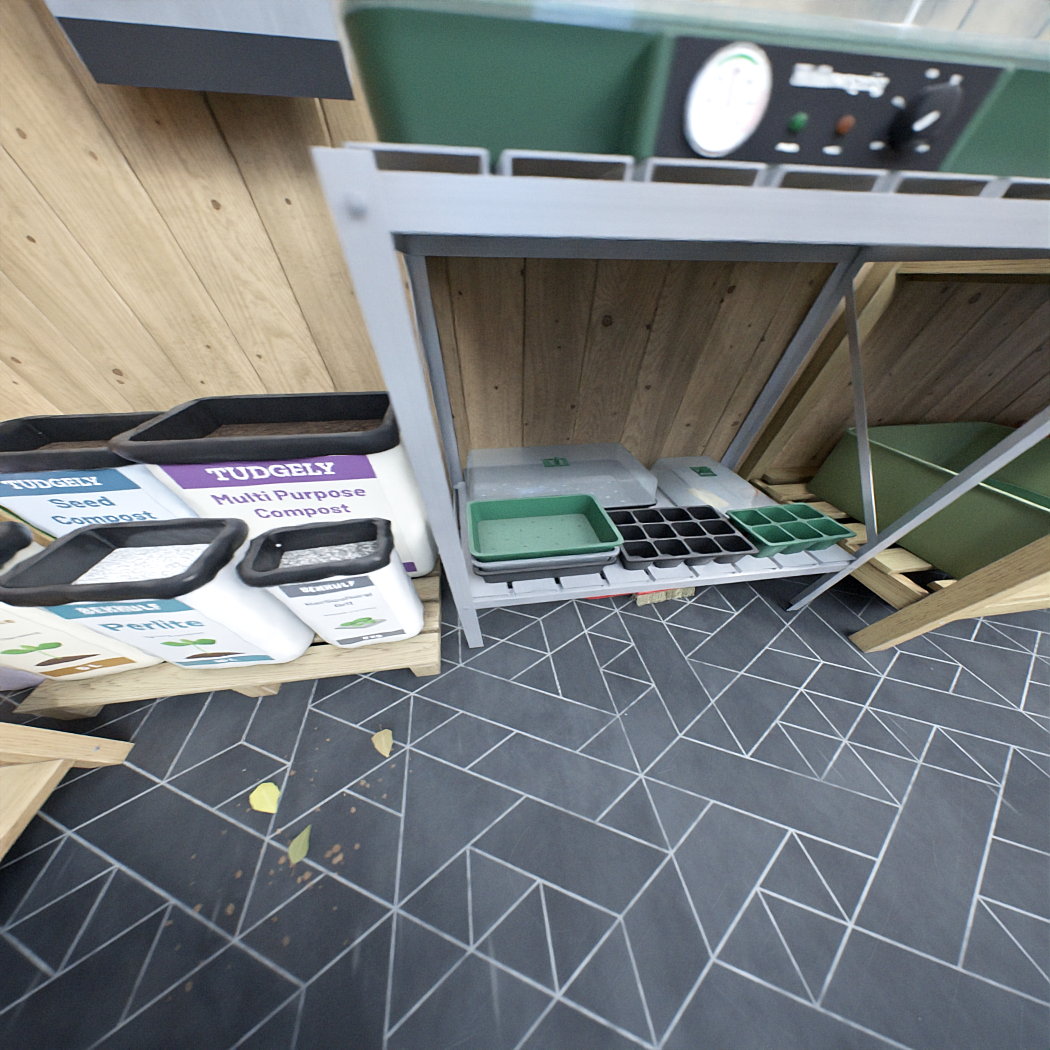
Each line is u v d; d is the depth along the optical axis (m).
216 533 0.514
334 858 0.485
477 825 0.515
